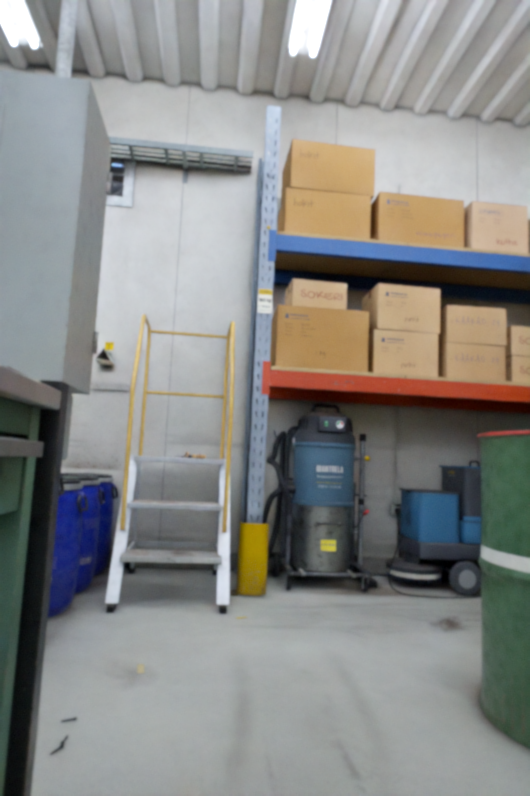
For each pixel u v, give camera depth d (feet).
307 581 10.739
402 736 4.713
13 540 2.682
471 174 13.298
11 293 3.084
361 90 12.561
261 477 9.750
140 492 11.559
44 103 3.238
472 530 10.416
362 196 10.843
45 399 2.717
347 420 10.629
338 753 4.386
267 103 12.947
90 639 6.800
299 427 10.797
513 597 4.889
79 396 11.663
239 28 11.100
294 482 10.676
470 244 11.028
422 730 4.838
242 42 11.388
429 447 12.356
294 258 11.511
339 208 10.757
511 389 10.447
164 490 11.617
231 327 10.183
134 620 7.670
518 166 13.463
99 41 11.627
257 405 9.898
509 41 10.933
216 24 10.939
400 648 7.010
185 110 12.704
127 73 12.424
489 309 10.939
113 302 11.984
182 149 11.716
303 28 9.963
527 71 11.725
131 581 10.035
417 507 10.568
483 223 11.038
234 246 12.434
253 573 9.368
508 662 4.878
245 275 12.380
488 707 5.142
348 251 10.430
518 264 10.780
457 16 10.557
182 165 12.424
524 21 10.433
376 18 10.640
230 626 7.601
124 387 11.755
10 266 3.102
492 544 5.226
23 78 3.243
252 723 4.820
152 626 7.437
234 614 8.202
